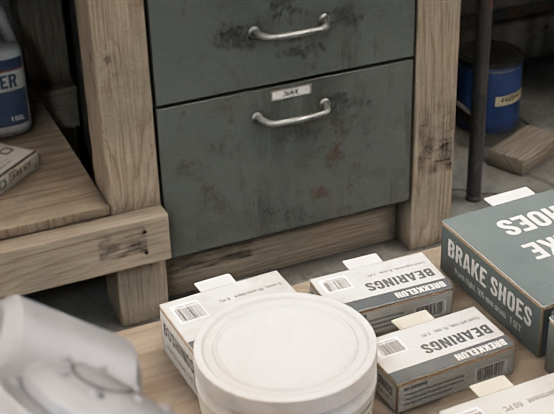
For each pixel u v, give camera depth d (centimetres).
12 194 210.3
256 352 66.3
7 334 33.7
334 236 238.2
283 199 222.2
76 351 34.4
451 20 220.8
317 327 68.3
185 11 197.2
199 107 206.2
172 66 200.5
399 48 218.7
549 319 77.2
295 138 217.5
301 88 213.2
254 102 210.4
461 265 84.4
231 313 69.5
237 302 70.2
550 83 310.0
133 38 195.2
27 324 34.0
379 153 227.1
